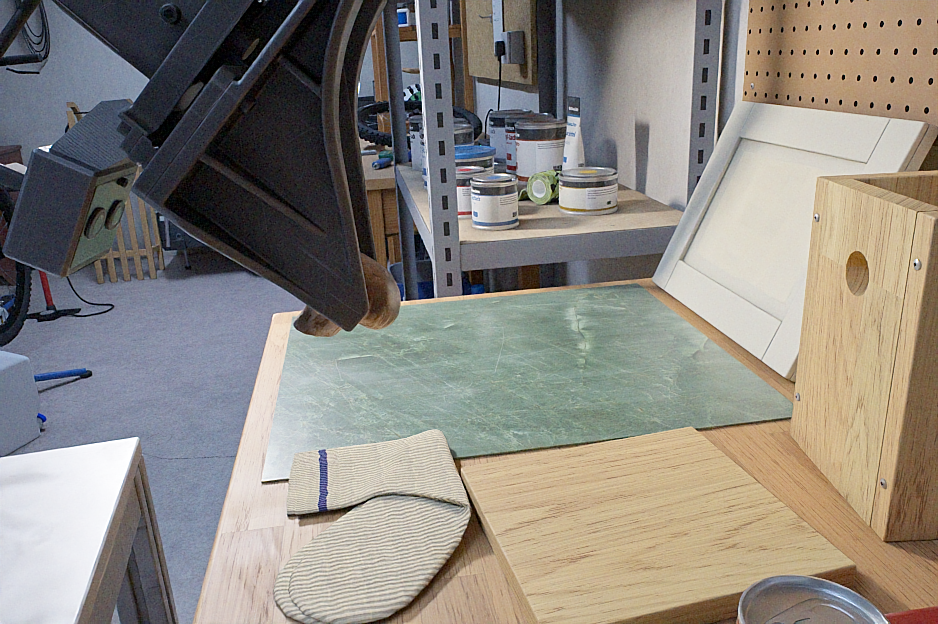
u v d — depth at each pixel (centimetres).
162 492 226.4
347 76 30.5
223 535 55.0
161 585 68.0
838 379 55.5
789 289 78.0
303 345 89.8
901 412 47.6
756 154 91.7
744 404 69.9
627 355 82.1
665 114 131.4
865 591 46.2
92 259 29.5
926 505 49.6
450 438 66.5
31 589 47.9
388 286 29.0
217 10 23.4
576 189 122.5
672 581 45.3
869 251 50.4
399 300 30.1
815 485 57.3
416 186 158.3
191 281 443.4
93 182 26.5
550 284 210.3
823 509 54.4
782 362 74.4
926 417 47.4
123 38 25.0
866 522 52.6
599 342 86.0
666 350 82.9
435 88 102.2
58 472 61.6
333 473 60.8
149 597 67.6
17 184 28.3
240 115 24.6
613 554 48.0
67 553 51.2
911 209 45.5
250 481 61.9
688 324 90.0
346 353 86.7
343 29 22.8
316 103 24.8
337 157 24.7
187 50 23.7
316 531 54.9
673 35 125.3
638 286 104.8
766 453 62.0
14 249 26.9
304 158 25.3
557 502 53.7
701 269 95.1
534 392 74.5
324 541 52.5
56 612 45.7
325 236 26.3
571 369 79.3
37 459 63.9
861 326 51.9
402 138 191.6
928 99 68.6
